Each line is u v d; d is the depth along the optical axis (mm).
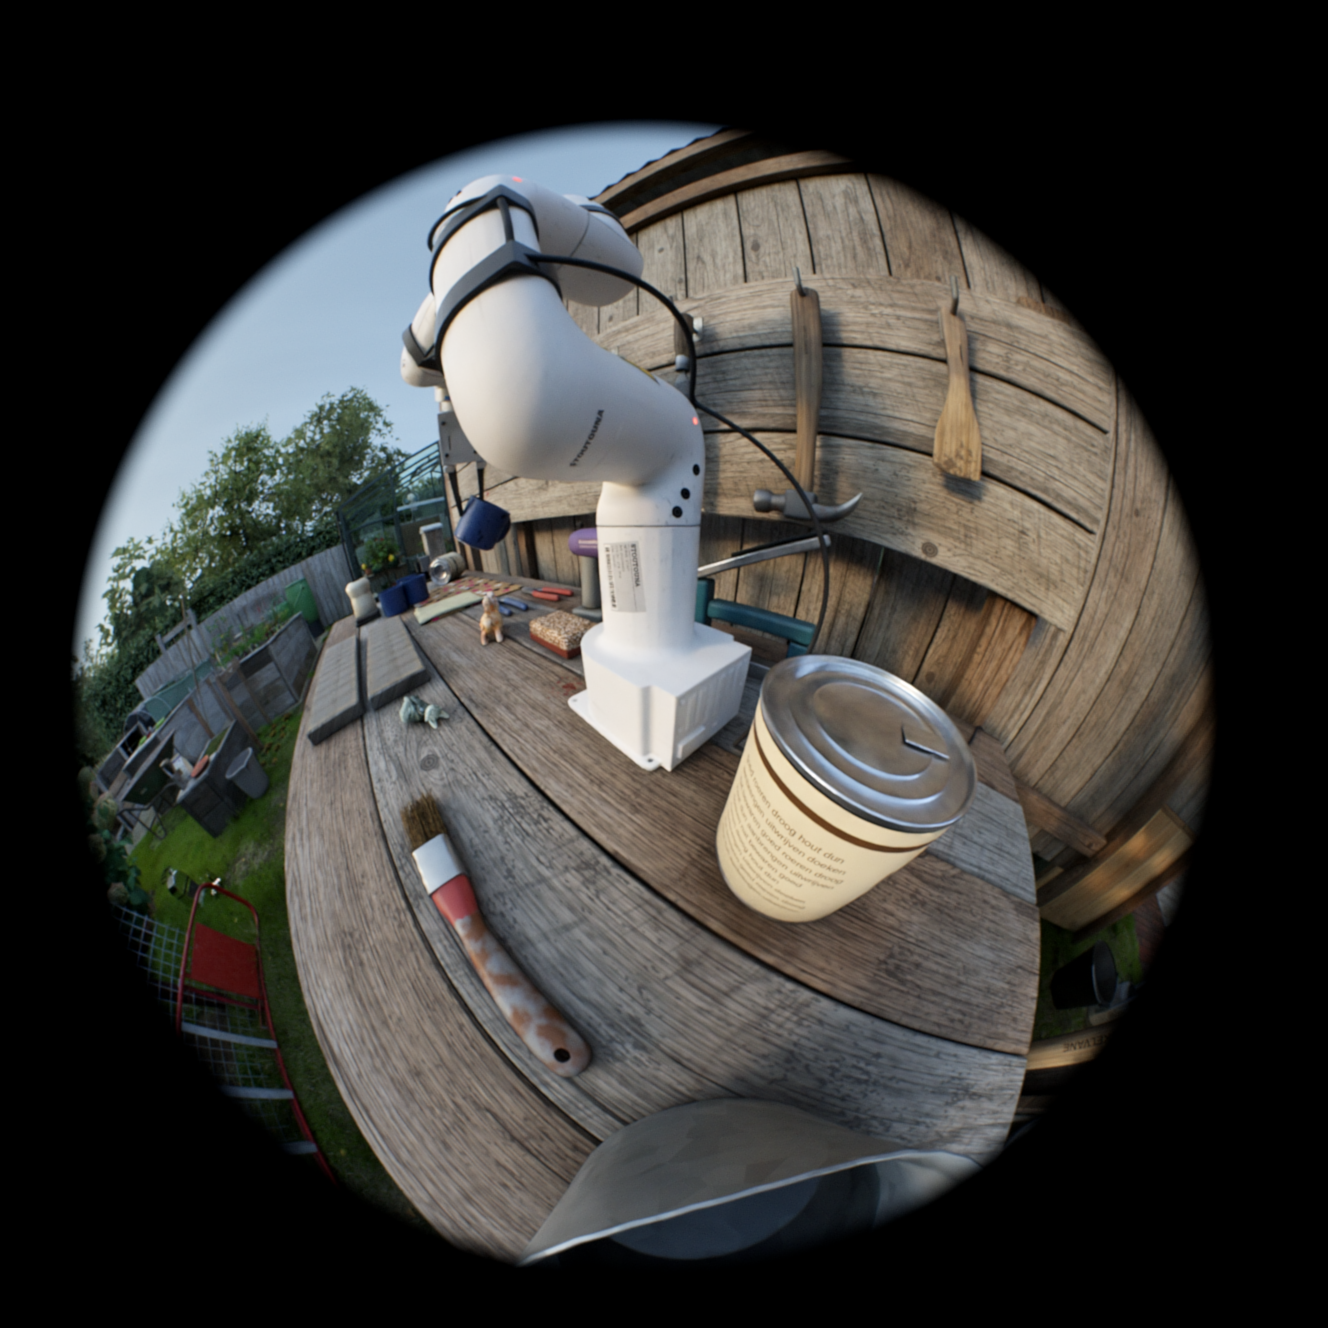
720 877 159
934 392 102
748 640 429
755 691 319
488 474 678
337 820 164
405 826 163
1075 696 162
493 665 378
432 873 136
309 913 92
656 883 158
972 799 60
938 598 350
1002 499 115
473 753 244
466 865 158
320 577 3406
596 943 128
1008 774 176
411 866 150
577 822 195
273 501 3601
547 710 296
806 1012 85
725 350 213
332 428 5830
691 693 197
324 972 65
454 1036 70
